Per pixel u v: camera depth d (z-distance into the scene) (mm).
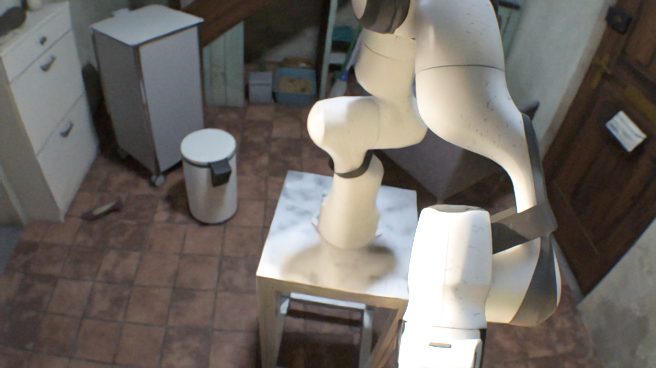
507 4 2397
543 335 1722
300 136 2673
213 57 2561
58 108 1716
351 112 758
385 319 1724
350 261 965
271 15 3200
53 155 1705
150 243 1855
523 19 2444
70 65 1783
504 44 2620
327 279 917
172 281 1718
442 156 1801
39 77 1506
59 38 1629
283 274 912
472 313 360
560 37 2063
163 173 2237
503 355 1630
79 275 1643
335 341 1616
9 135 1447
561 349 1665
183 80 1940
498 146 416
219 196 1890
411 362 313
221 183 1823
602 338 1633
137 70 1659
